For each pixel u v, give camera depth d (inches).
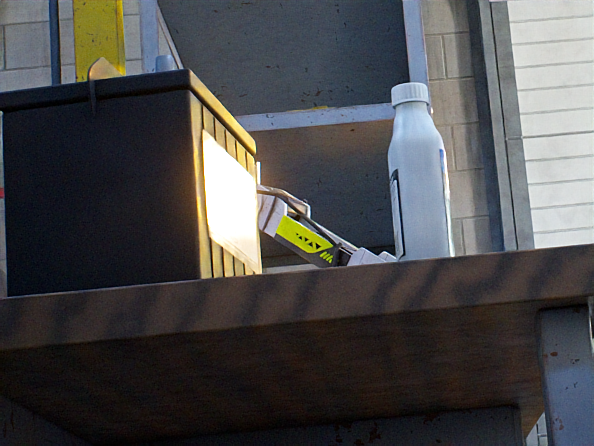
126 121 61.00
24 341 56.10
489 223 286.71
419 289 57.20
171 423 79.16
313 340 60.37
